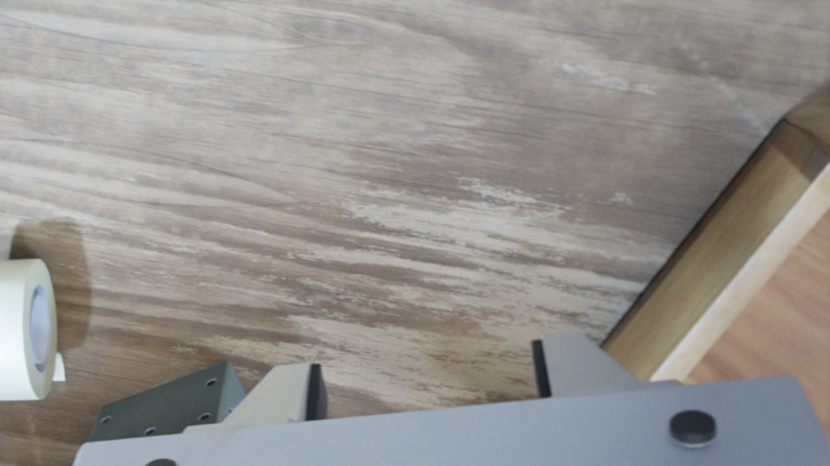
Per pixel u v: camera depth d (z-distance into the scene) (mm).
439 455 182
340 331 509
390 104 470
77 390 536
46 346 506
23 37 479
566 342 231
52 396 539
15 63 483
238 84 475
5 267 485
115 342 525
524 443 180
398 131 474
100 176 497
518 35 454
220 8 465
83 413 540
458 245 488
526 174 474
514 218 481
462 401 514
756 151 459
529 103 463
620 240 479
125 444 203
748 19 442
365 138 477
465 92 465
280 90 474
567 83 459
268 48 468
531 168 473
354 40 463
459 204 482
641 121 460
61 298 520
